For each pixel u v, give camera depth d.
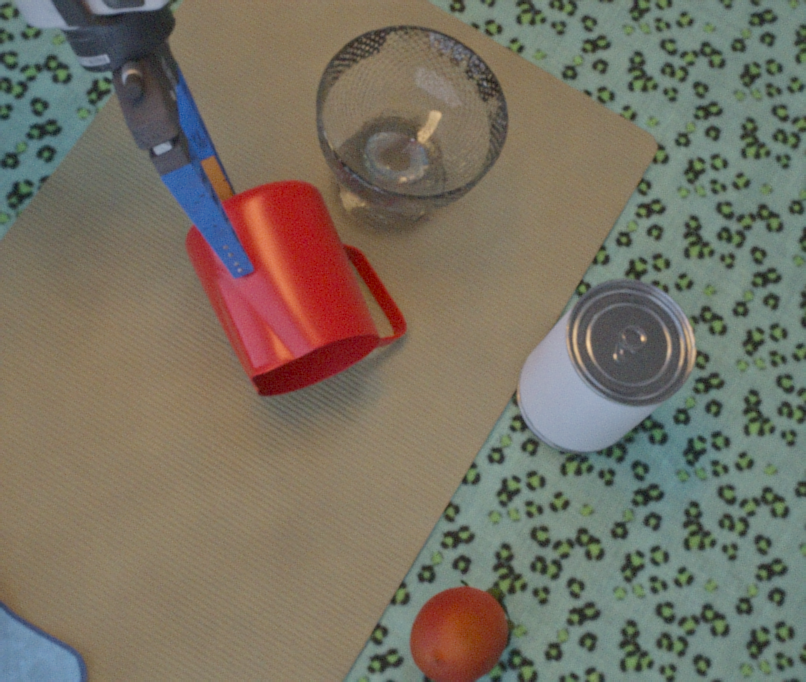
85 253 1.163
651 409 1.095
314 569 1.117
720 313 1.231
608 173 1.250
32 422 1.119
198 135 1.112
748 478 1.192
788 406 1.216
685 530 1.172
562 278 1.216
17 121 1.192
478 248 1.213
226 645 1.091
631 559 1.159
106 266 1.163
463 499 1.153
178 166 1.004
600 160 1.252
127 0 0.954
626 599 1.149
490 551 1.144
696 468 1.188
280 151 1.213
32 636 1.070
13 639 1.069
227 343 1.159
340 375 1.164
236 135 1.211
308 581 1.113
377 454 1.150
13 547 1.090
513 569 1.143
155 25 1.012
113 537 1.102
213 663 1.086
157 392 1.139
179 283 1.167
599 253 1.232
